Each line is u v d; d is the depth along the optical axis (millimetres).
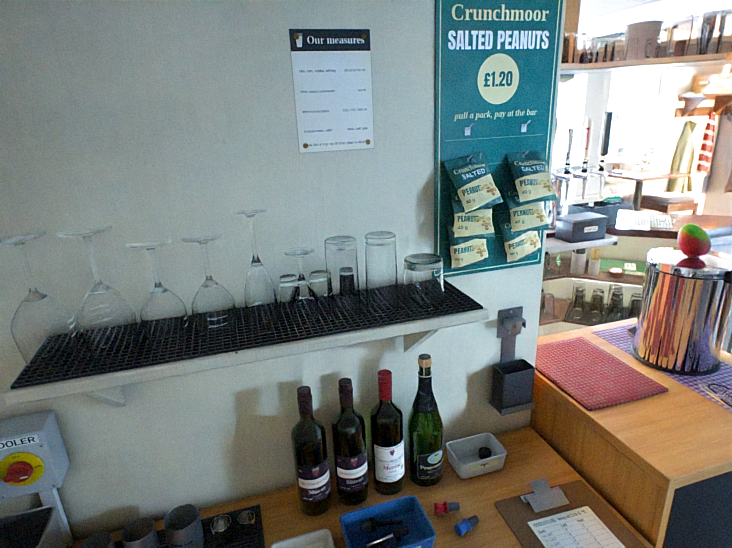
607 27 3743
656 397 1156
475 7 913
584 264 2911
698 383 1191
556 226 2618
